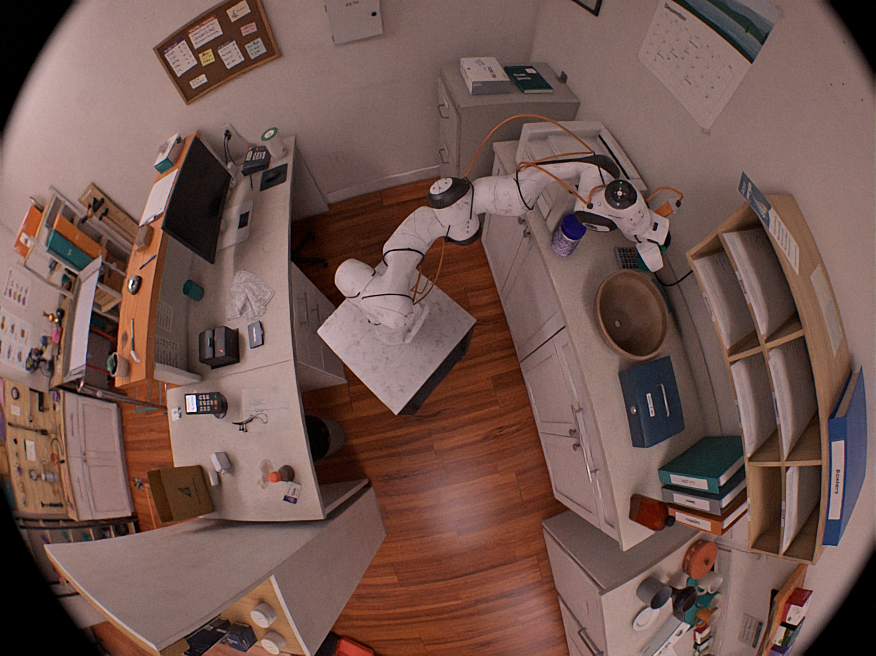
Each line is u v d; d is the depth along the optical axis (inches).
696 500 22.92
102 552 9.33
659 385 30.36
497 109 44.96
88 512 27.89
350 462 63.74
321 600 24.20
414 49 48.76
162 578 11.47
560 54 44.33
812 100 7.46
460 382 69.93
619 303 37.57
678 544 27.70
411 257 32.57
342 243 81.36
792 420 12.49
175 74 30.05
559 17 38.55
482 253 80.27
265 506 34.77
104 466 44.19
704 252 22.29
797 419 12.46
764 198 13.51
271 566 20.31
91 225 41.93
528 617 50.27
